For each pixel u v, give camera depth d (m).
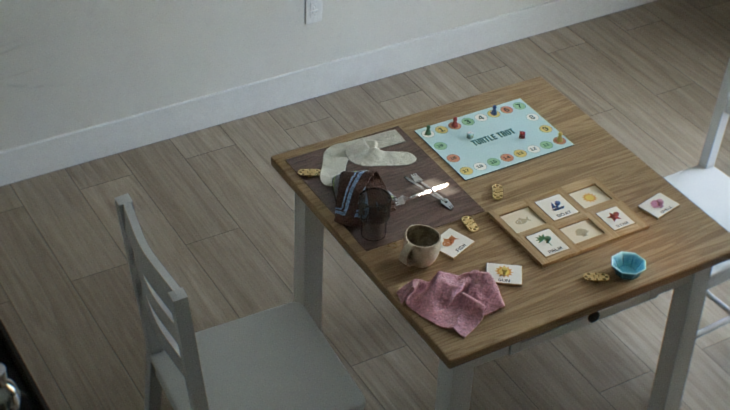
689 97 5.584
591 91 5.591
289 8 5.204
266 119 5.351
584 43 5.880
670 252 3.606
